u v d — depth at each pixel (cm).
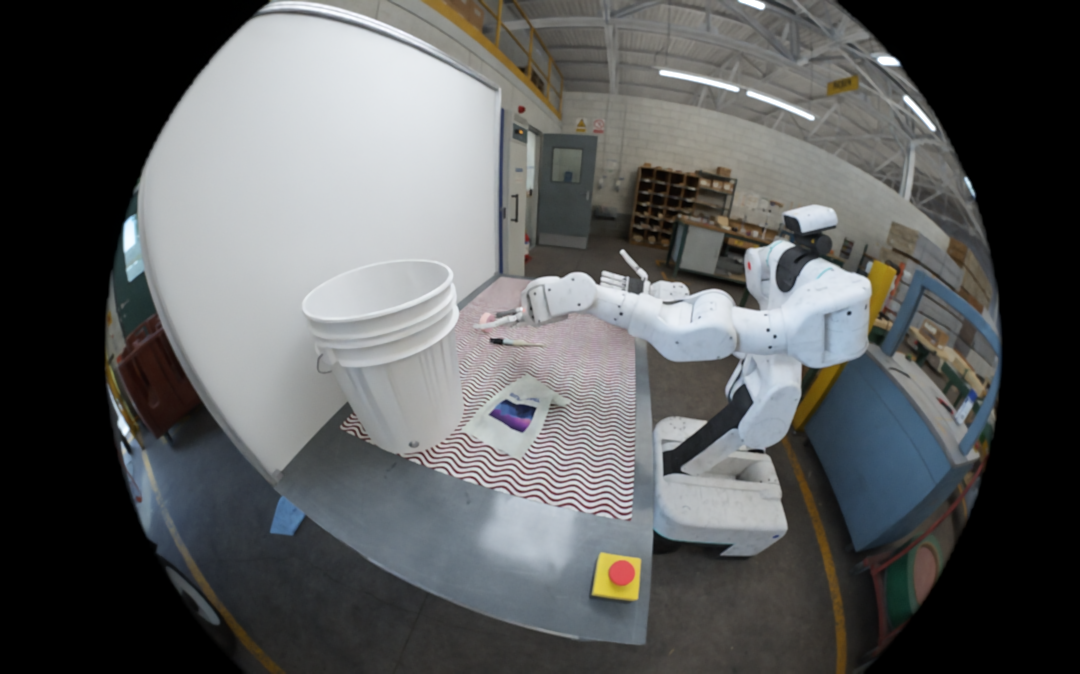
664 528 82.5
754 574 83.0
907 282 305.6
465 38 149.8
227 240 28.6
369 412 48.0
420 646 60.8
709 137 474.8
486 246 138.5
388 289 62.1
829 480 107.2
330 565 77.0
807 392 158.8
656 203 586.1
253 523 77.6
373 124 52.5
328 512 41.3
